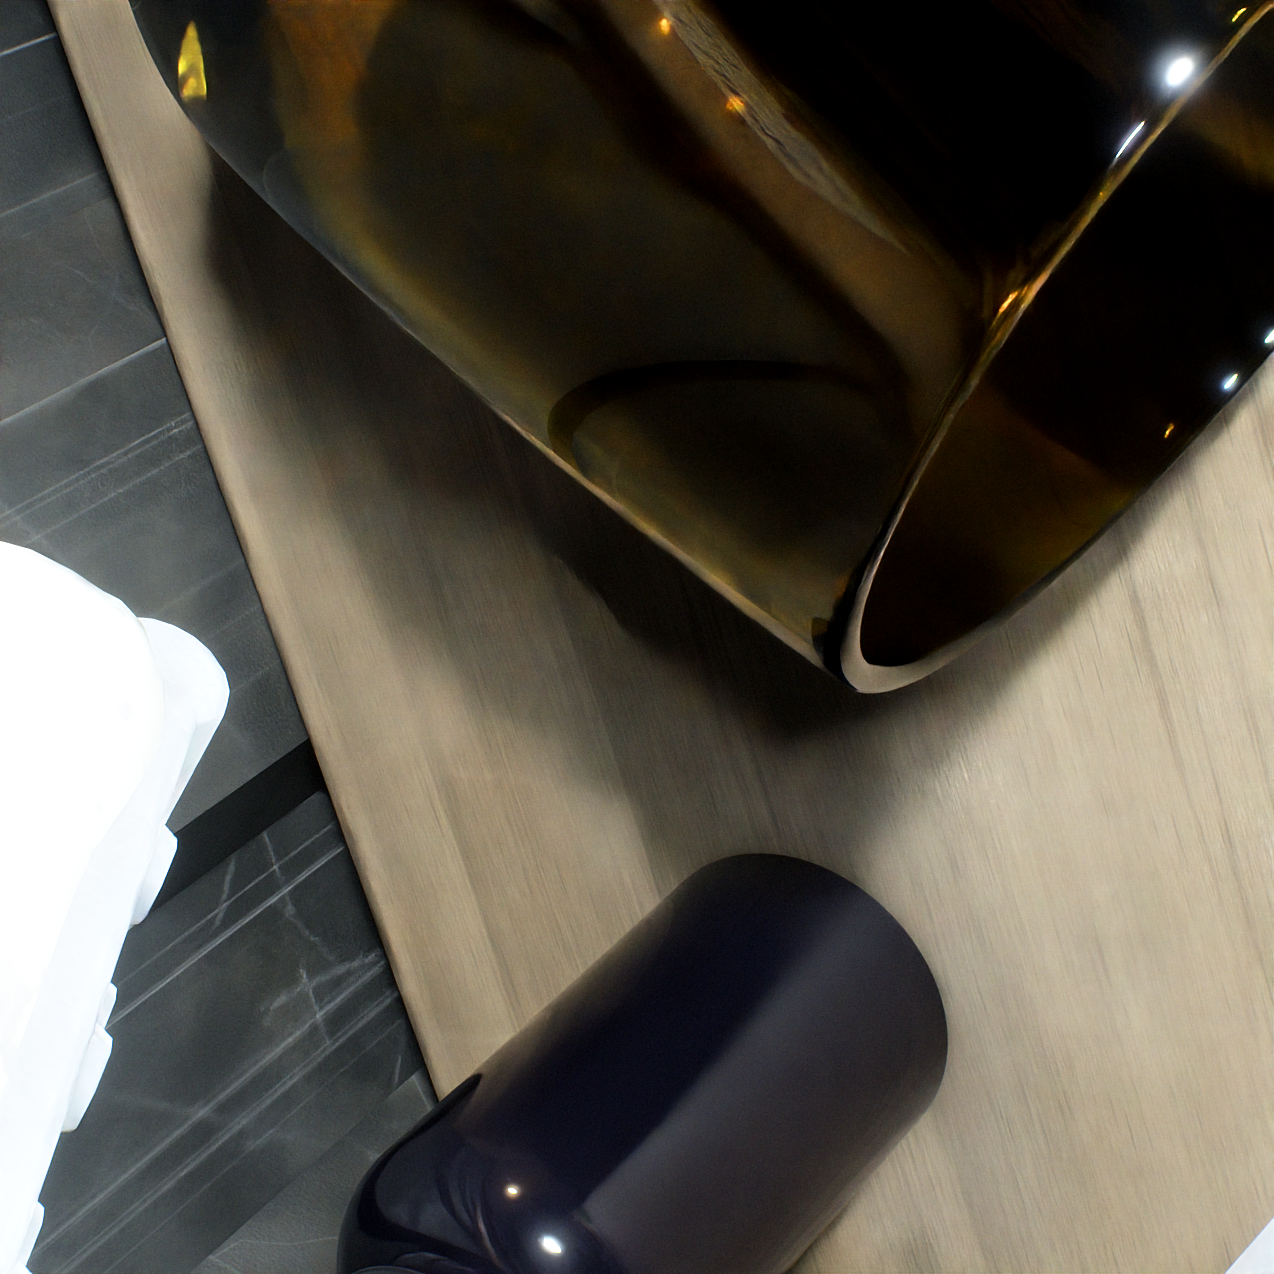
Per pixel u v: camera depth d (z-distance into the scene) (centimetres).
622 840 32.0
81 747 8.3
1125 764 28.6
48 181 34.5
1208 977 29.0
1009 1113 30.9
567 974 33.2
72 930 7.9
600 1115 27.1
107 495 32.3
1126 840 28.9
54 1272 33.2
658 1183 26.9
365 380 31.4
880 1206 32.2
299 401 32.0
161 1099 34.7
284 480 32.5
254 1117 35.9
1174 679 28.0
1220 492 27.0
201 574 33.3
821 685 30.0
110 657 8.6
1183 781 28.4
